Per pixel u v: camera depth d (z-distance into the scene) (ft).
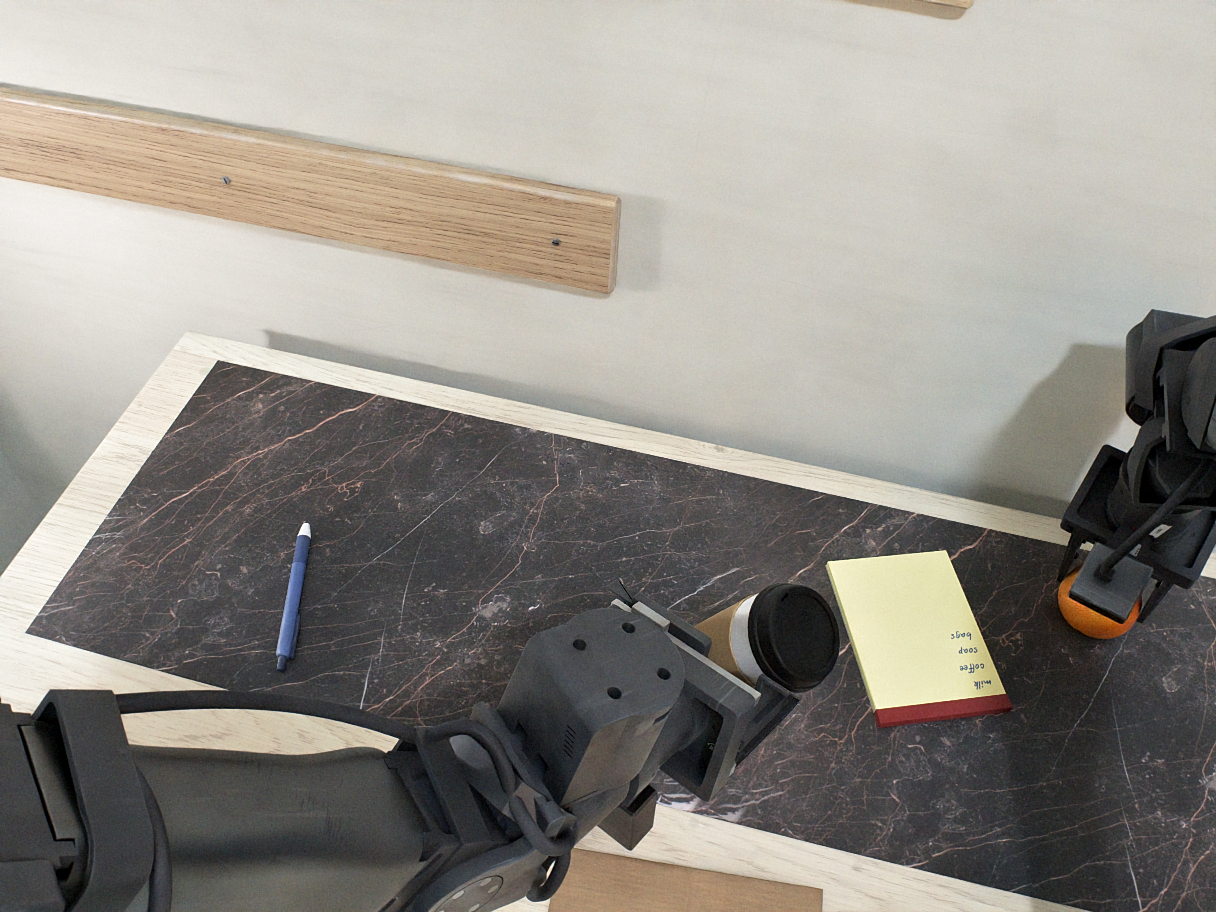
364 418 3.147
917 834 2.382
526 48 2.523
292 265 3.259
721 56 2.416
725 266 2.855
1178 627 2.783
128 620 2.655
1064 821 2.414
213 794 1.170
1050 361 2.813
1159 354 2.225
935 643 2.692
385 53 2.626
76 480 2.945
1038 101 2.304
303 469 3.007
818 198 2.628
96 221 3.329
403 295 3.236
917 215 2.592
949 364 2.908
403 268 3.153
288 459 3.029
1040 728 2.571
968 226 2.579
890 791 2.448
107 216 3.300
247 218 3.078
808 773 2.470
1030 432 3.014
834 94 2.415
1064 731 2.568
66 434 4.301
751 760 2.485
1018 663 2.690
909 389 3.010
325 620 2.684
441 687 2.575
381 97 2.726
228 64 2.764
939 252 2.654
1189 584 2.414
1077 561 2.915
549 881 1.611
